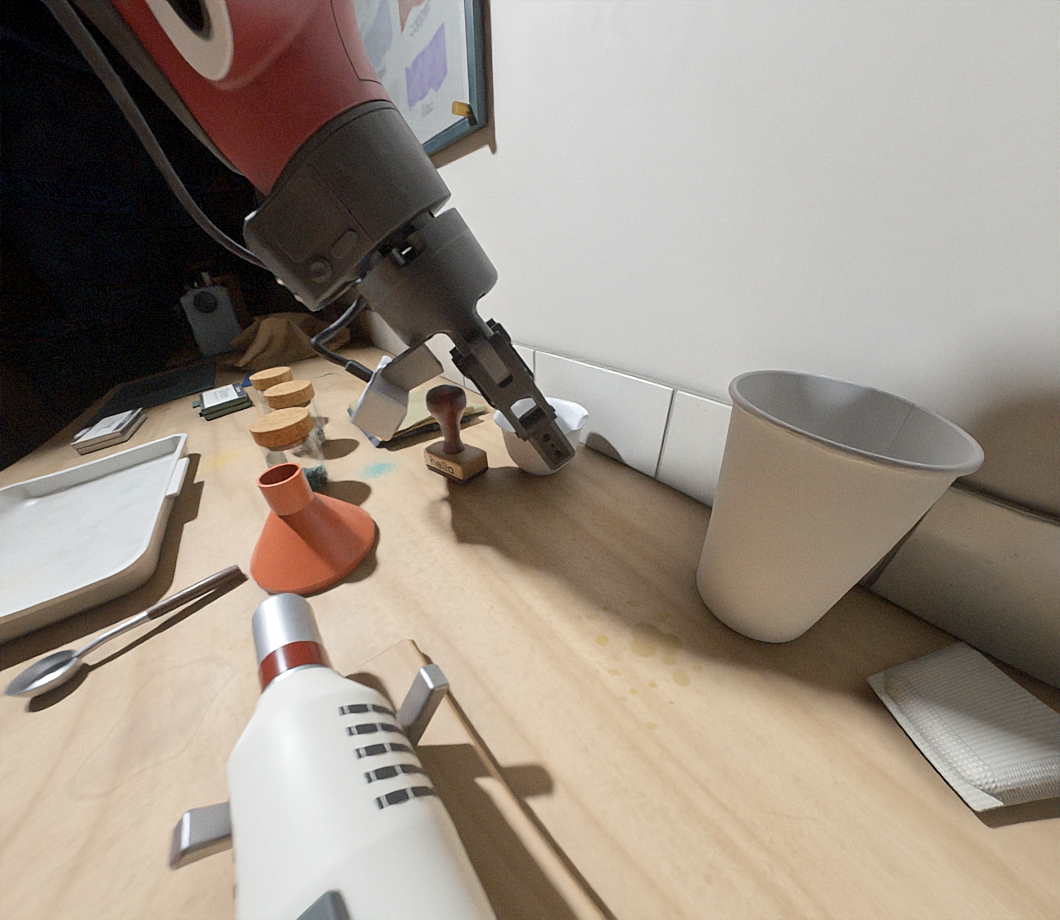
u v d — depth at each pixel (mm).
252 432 217
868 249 126
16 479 293
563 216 246
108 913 77
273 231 140
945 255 107
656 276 211
